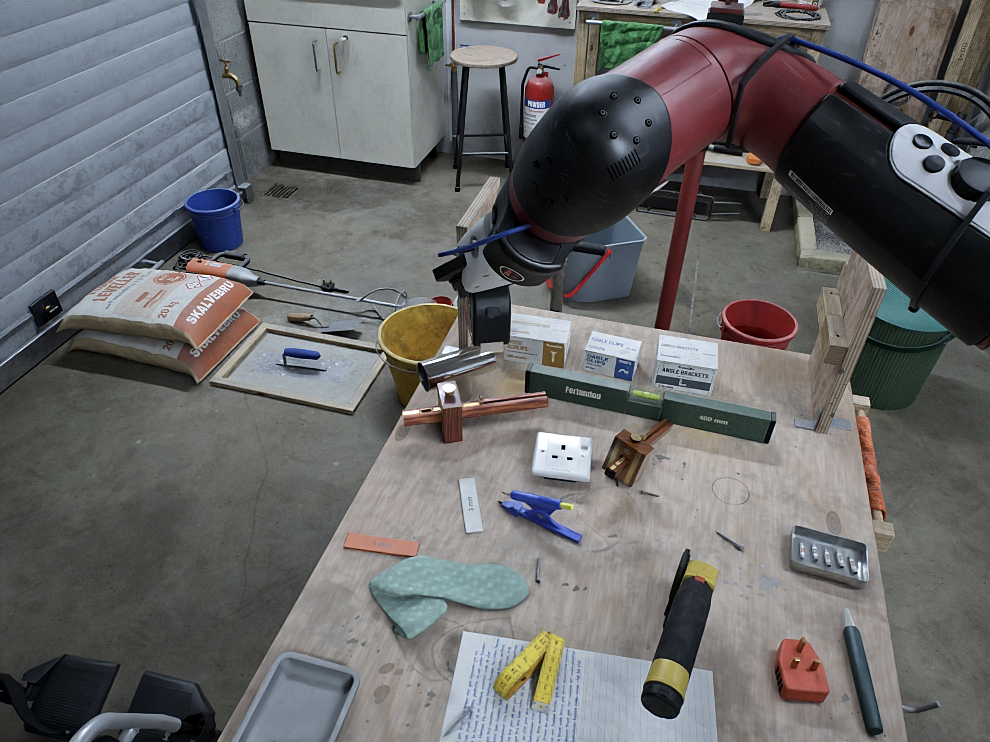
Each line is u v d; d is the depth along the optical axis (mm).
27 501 2058
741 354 1322
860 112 482
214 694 1630
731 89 513
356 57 3359
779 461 1112
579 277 2813
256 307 2833
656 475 1086
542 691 815
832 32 3191
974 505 2091
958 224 450
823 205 509
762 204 3593
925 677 1682
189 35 3016
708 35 516
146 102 2851
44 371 2511
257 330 2684
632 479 1052
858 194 483
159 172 2980
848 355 1064
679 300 2909
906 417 2381
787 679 814
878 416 2384
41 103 2393
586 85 484
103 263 2749
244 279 2835
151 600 1815
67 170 2536
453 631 882
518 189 542
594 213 506
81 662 1543
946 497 2113
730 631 886
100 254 2738
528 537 993
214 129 3272
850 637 864
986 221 444
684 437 1150
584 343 1342
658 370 1220
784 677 816
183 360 2459
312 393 2436
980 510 2076
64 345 2627
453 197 3611
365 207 3513
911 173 463
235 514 2031
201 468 2165
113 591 1833
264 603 1812
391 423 2328
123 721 1143
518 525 1009
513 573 937
